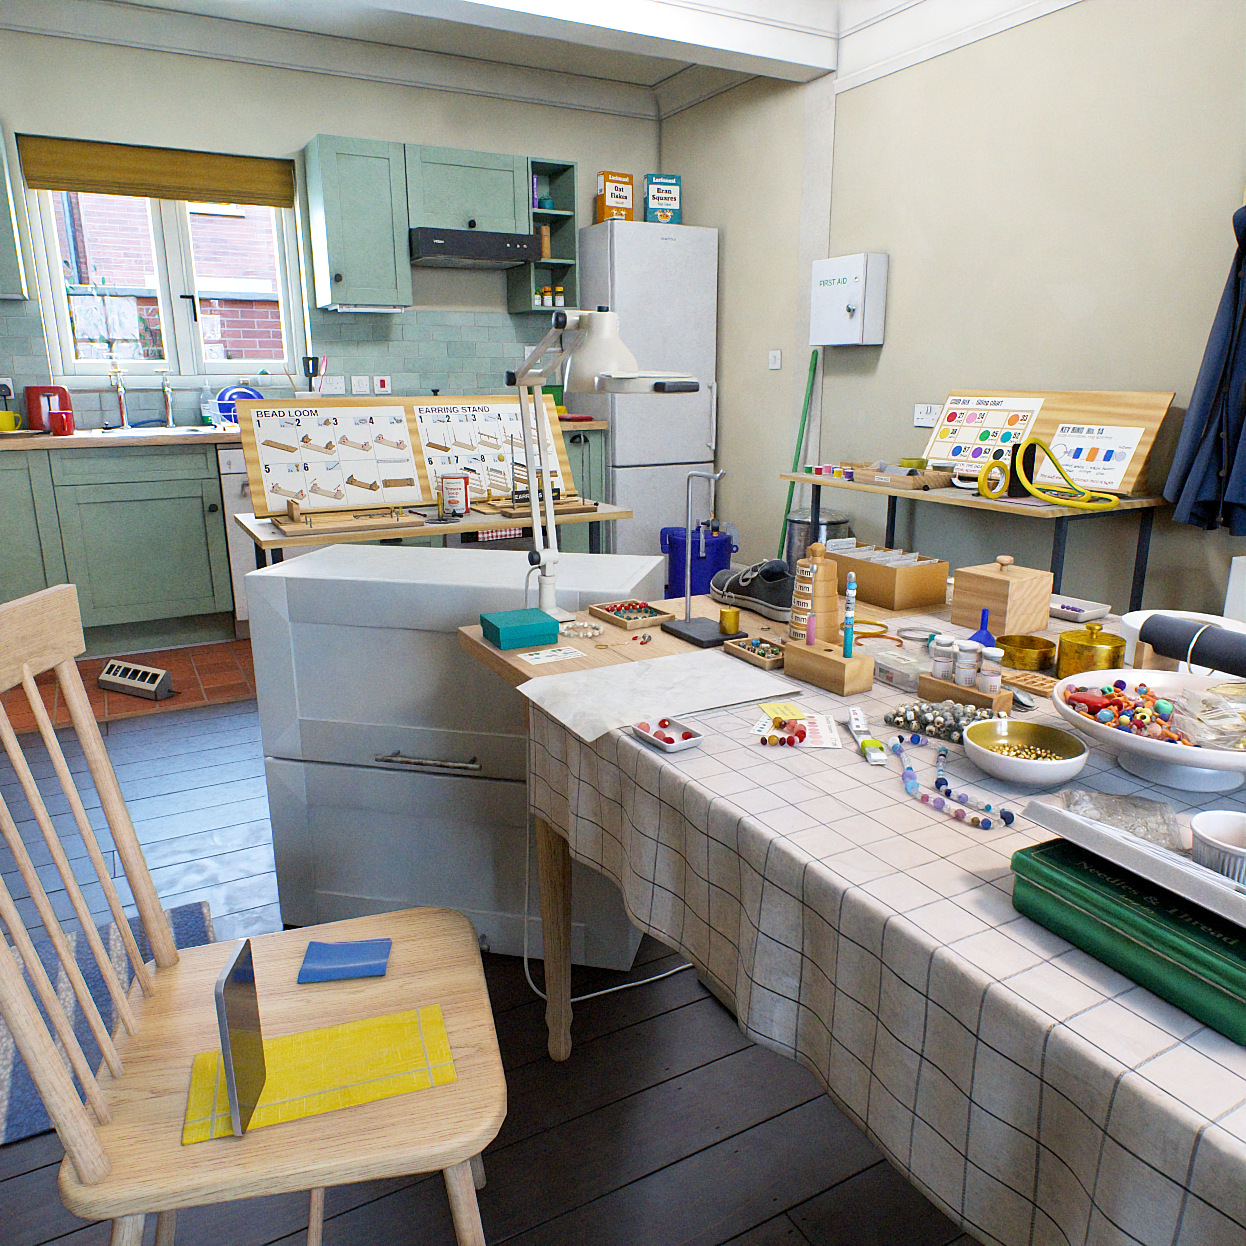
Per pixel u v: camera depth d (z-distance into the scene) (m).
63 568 3.751
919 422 3.787
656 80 4.868
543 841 1.498
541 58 4.521
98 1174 0.820
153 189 4.155
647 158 5.170
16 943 0.818
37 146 3.914
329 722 1.861
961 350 3.573
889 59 3.674
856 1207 1.325
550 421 2.951
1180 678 1.014
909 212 3.710
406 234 4.346
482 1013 1.035
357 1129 0.876
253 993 0.899
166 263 4.305
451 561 1.942
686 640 1.394
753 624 1.487
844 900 0.716
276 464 2.547
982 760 0.889
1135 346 2.979
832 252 4.113
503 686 1.761
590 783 1.105
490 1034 1.002
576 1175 1.380
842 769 0.936
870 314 3.850
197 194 4.239
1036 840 0.792
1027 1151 0.594
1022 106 3.221
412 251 4.352
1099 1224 0.540
